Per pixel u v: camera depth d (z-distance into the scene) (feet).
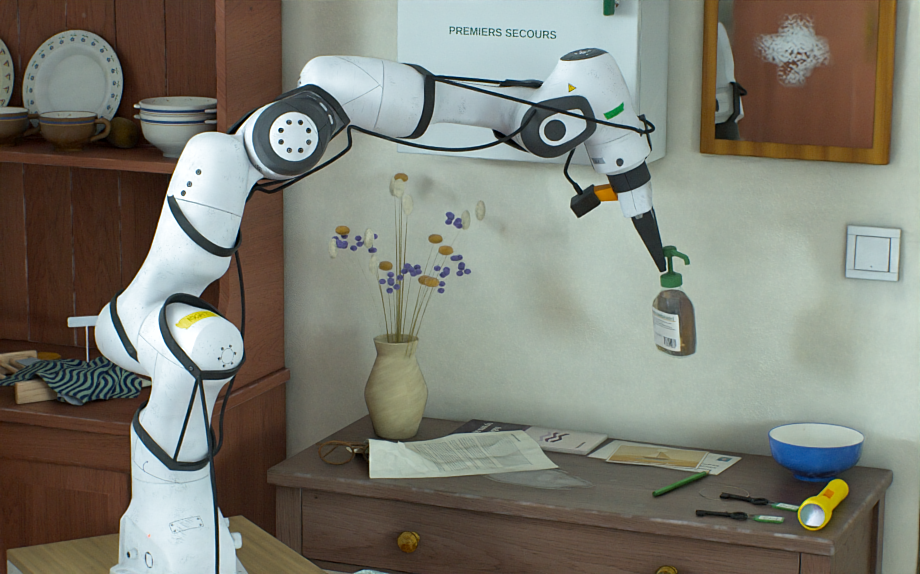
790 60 11.564
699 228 11.987
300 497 11.722
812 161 11.689
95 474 12.010
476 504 11.279
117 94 12.933
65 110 13.100
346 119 10.589
